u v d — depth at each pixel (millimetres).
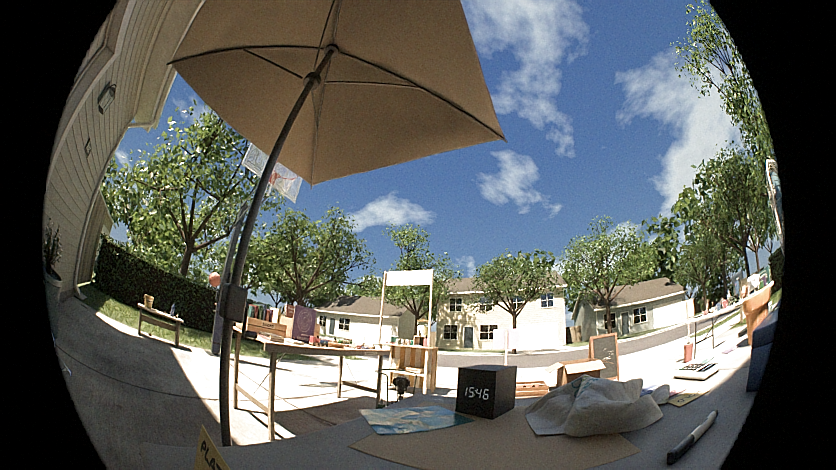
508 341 3324
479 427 363
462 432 342
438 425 379
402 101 1444
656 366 2325
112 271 1911
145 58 739
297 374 3485
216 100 1087
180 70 768
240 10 621
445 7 729
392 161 1756
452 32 846
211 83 978
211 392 1421
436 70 1156
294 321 1812
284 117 1496
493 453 249
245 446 167
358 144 1725
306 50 1146
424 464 228
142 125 1567
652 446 102
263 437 1113
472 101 1272
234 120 1278
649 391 274
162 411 632
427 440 310
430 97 1416
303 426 1544
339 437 283
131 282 2475
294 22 890
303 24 932
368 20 947
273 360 1333
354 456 232
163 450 63
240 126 1341
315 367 4553
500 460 224
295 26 924
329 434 286
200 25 539
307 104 1512
